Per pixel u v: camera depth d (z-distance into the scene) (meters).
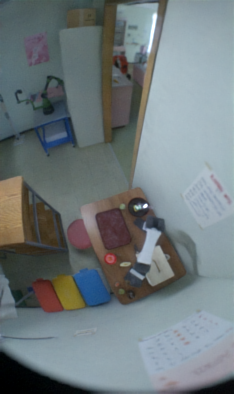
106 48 1.241
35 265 1.148
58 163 2.072
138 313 0.535
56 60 1.691
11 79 1.466
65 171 2.012
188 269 0.897
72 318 0.554
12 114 1.906
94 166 2.142
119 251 0.928
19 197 0.760
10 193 0.757
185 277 0.869
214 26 0.281
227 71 0.327
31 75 1.640
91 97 1.705
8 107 1.765
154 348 0.188
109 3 0.772
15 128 2.063
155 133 0.828
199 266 0.742
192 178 0.636
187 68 0.458
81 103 1.703
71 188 1.873
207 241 0.627
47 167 1.996
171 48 0.482
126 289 0.756
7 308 0.251
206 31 0.314
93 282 0.926
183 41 0.414
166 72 0.570
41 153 2.127
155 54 0.572
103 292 0.883
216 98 0.401
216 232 0.555
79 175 2.013
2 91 1.496
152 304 0.612
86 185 1.939
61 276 0.905
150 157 0.982
